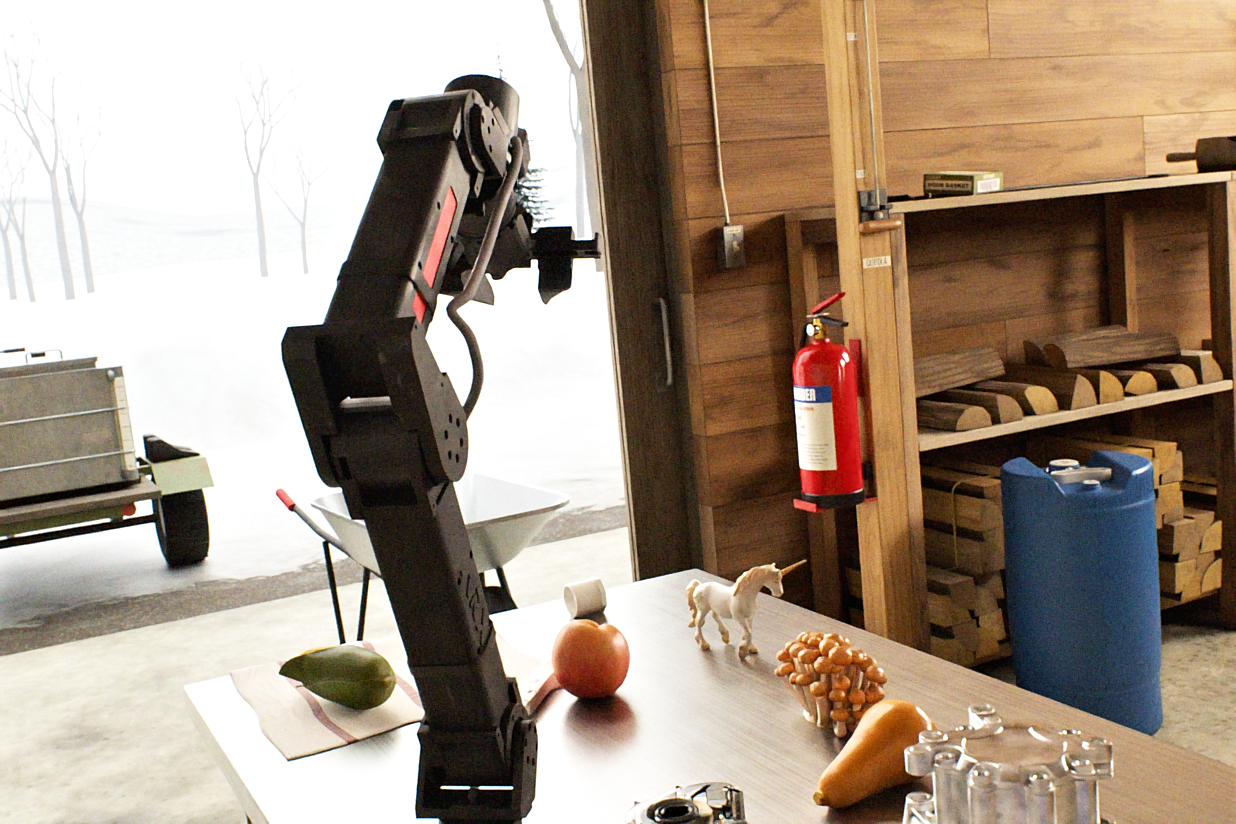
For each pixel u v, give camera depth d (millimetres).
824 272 3649
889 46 3695
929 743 865
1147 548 3125
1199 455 4396
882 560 3247
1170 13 4185
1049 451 3903
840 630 1502
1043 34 3950
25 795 3485
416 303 849
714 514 3544
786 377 3617
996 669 3753
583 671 1327
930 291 3827
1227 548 3877
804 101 3577
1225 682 3505
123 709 4094
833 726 1212
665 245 3565
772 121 3535
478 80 1046
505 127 1036
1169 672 3611
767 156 3539
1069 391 3533
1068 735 857
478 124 955
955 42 3801
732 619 1580
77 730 3944
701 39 3420
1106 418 4189
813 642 1236
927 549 3599
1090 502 3070
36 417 5261
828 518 3619
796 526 3670
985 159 3884
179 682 4308
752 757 1175
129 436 5424
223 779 3470
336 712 1384
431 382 818
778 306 3590
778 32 3526
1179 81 4223
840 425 3125
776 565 3651
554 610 1685
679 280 3521
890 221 3140
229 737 1342
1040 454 3936
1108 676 3122
